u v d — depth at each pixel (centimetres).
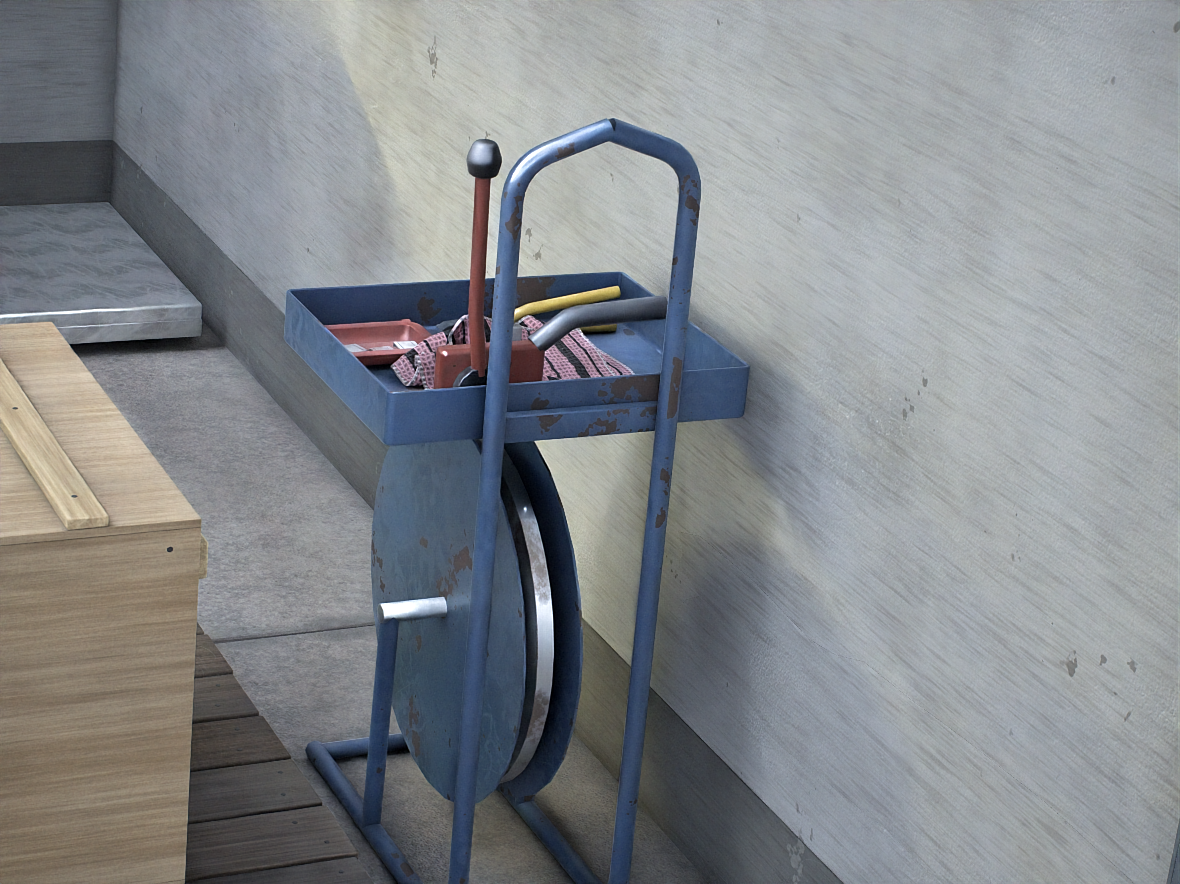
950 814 265.5
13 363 285.6
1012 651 253.6
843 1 272.4
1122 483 236.0
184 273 486.7
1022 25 244.5
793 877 295.7
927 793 269.1
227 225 462.0
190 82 475.1
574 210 334.4
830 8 274.9
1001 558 254.1
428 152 376.5
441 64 369.8
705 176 302.3
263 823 292.9
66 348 291.4
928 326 262.6
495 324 268.9
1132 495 234.8
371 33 393.1
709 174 301.4
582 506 338.8
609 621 334.2
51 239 486.1
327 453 423.9
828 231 278.6
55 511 250.7
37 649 250.4
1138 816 237.5
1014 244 248.3
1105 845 242.4
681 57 305.4
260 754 307.3
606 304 284.1
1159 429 230.6
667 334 278.4
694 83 303.0
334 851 288.9
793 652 291.9
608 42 322.1
